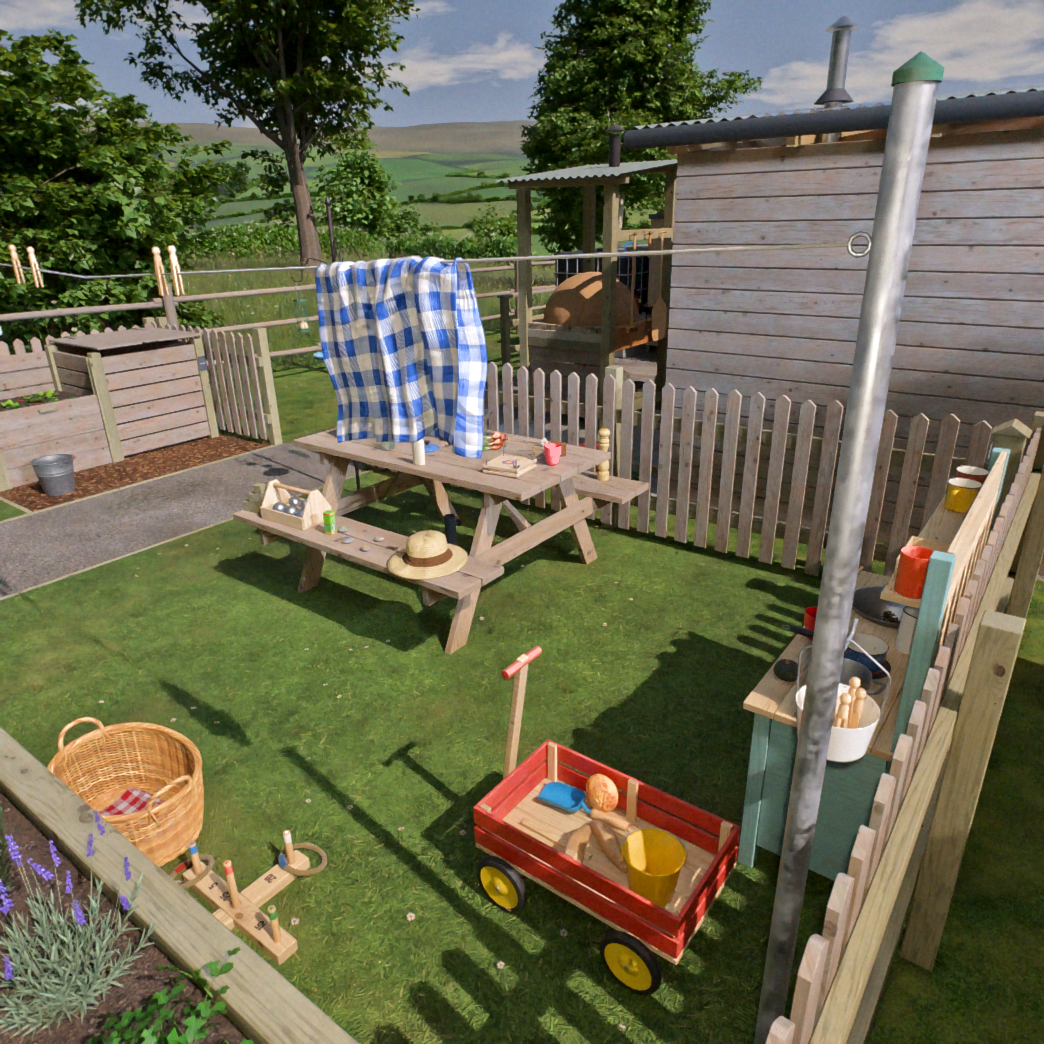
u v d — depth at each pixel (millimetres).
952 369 3860
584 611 3649
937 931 1845
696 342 4642
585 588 3874
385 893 2144
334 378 1497
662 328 6897
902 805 1396
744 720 2842
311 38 21974
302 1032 1082
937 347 3890
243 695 3054
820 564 3829
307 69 20525
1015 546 2451
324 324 1463
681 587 3856
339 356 1463
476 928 2033
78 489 5491
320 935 2022
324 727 2853
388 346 1365
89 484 5592
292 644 3418
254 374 6232
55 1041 1159
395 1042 1755
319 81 21012
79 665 3290
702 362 4659
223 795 2525
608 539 4454
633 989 1844
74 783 2593
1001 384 3753
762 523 3934
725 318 4486
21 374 6152
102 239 8690
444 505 4653
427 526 4698
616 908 1840
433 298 1270
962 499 2195
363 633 3496
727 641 3368
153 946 1305
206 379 6575
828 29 3834
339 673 3191
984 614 1594
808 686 1083
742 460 4706
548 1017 1803
